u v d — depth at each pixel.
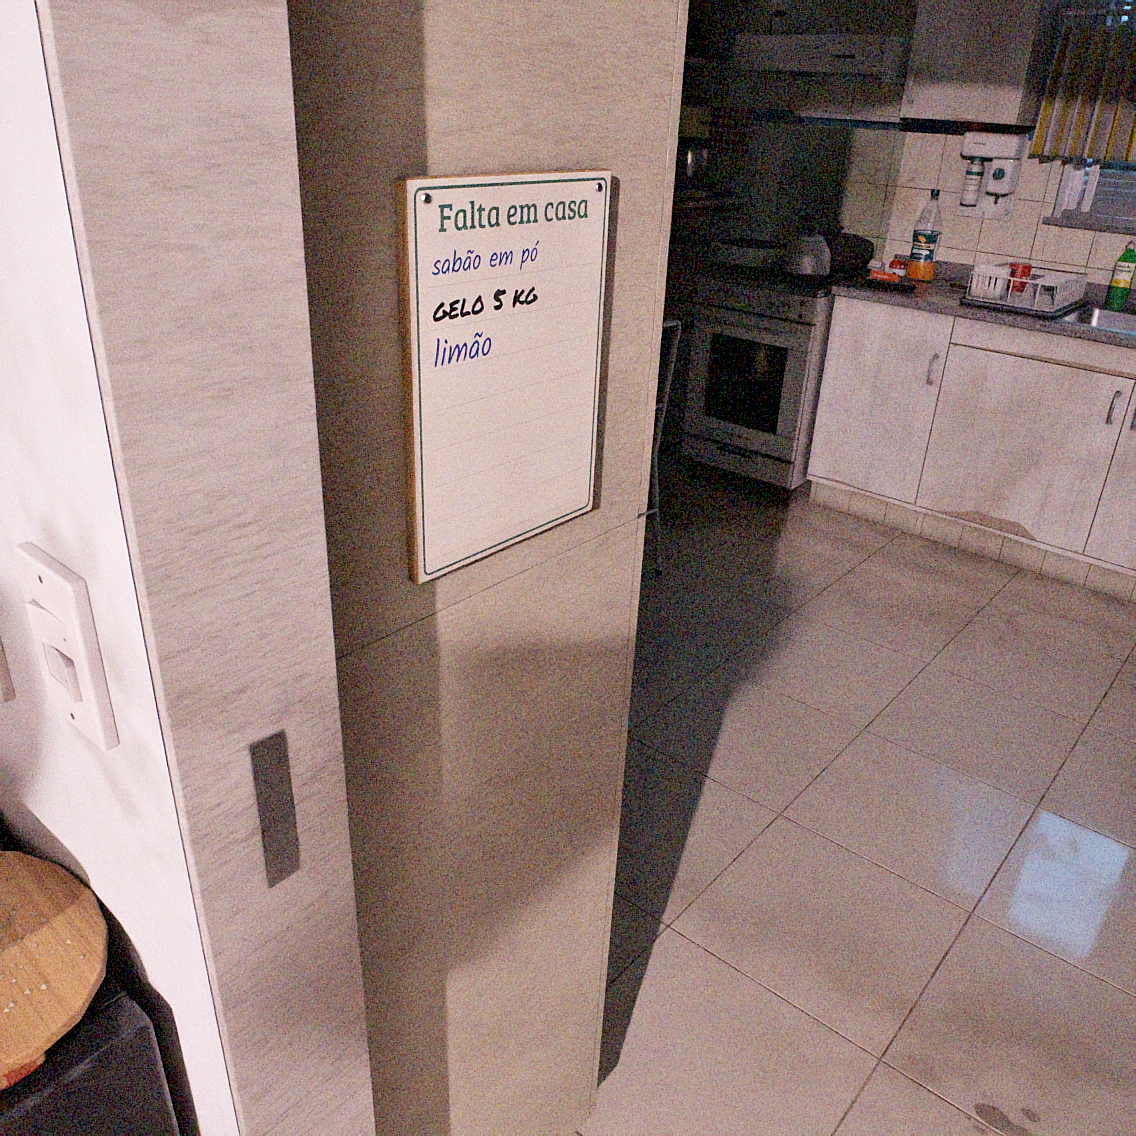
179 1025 0.731
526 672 0.931
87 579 0.553
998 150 3.370
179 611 0.529
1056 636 3.019
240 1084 0.696
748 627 2.989
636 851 2.086
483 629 0.857
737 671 2.758
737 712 2.574
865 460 3.655
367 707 0.773
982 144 3.397
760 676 2.739
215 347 0.495
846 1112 1.559
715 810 2.217
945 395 3.378
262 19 0.457
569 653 0.979
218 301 0.488
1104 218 3.341
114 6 0.406
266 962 0.675
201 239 0.470
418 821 0.874
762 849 2.107
